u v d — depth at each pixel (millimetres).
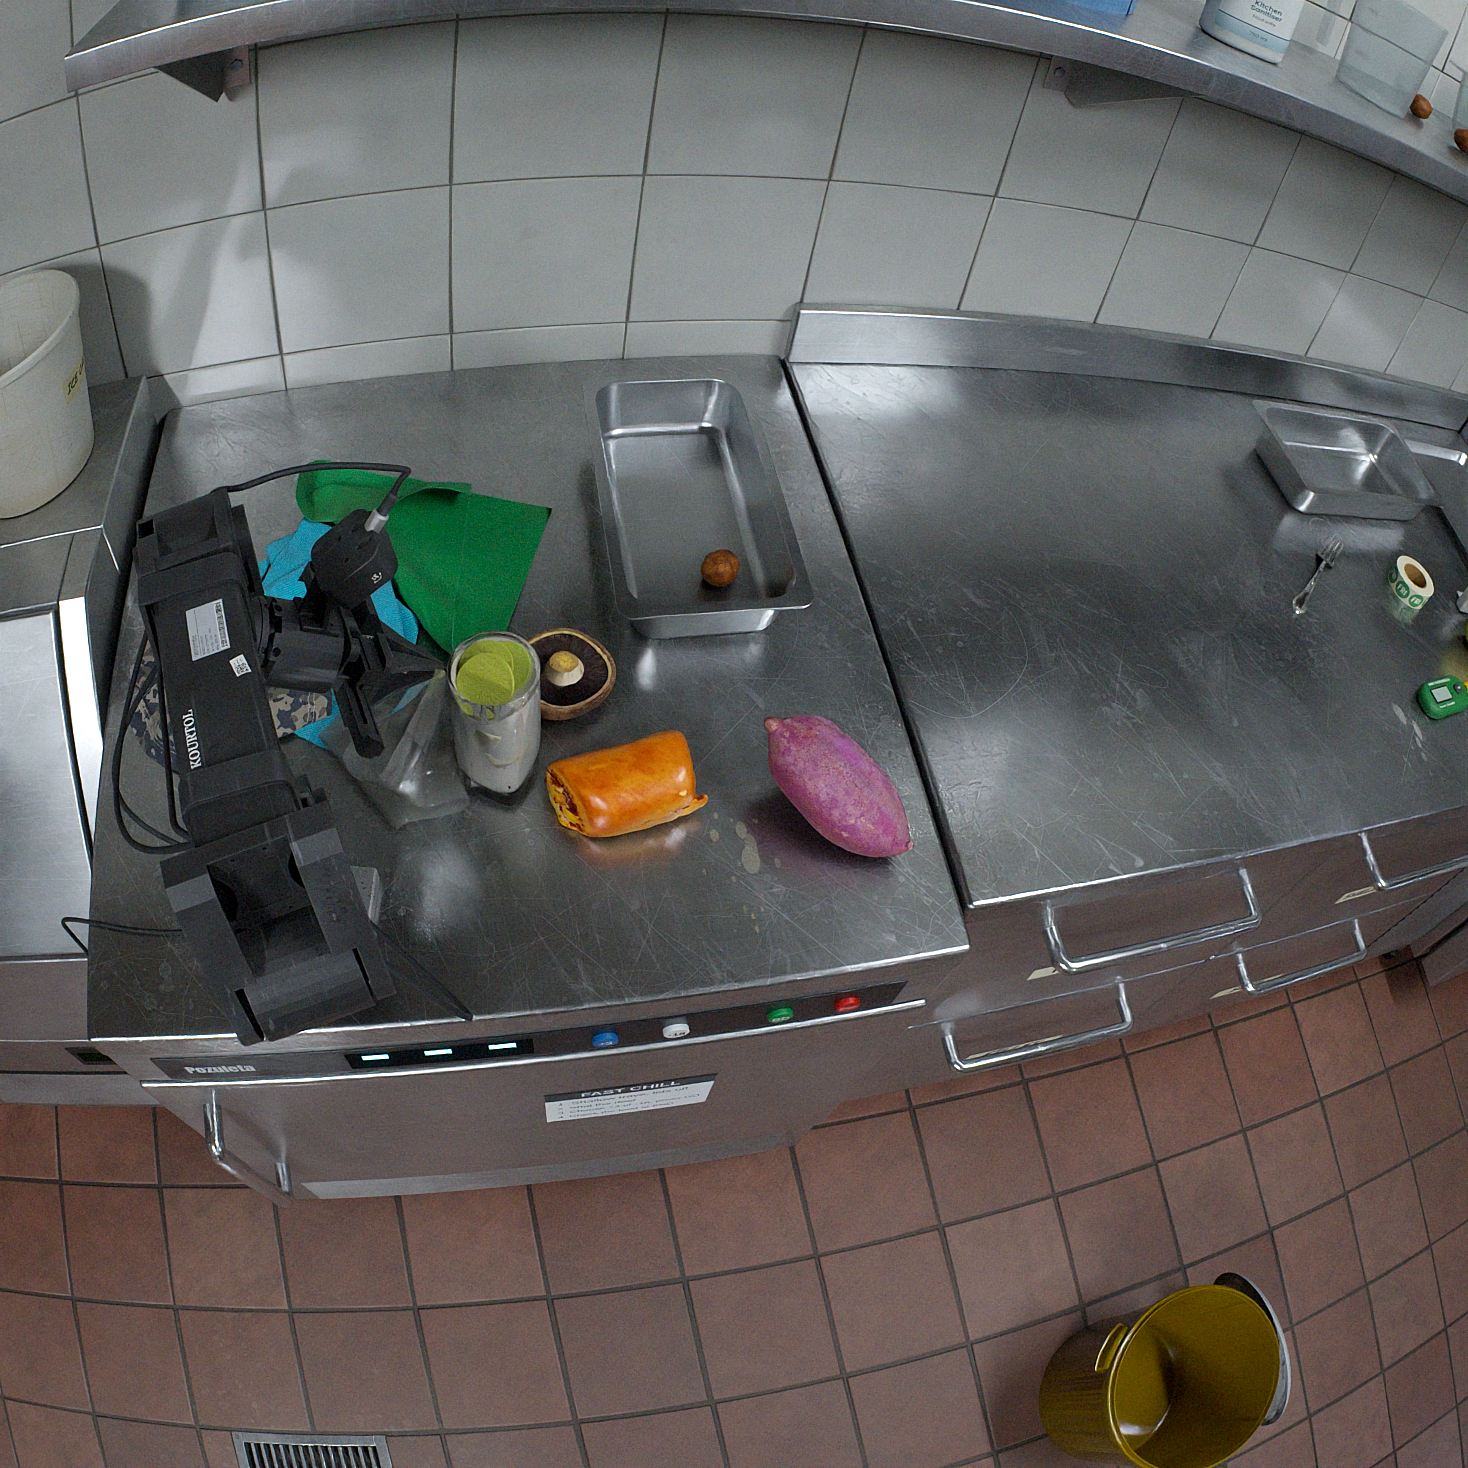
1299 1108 1779
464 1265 1456
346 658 672
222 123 819
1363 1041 1868
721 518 1106
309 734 904
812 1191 1605
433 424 1128
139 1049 751
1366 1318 1547
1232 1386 1315
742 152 1020
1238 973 1436
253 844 432
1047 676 1067
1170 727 1060
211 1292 1338
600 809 864
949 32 664
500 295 1116
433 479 1085
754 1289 1507
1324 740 1091
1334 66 888
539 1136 1156
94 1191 1372
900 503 1163
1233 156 1080
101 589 896
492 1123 1073
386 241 1013
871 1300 1519
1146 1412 1439
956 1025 1290
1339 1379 1476
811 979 869
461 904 851
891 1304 1519
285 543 1005
